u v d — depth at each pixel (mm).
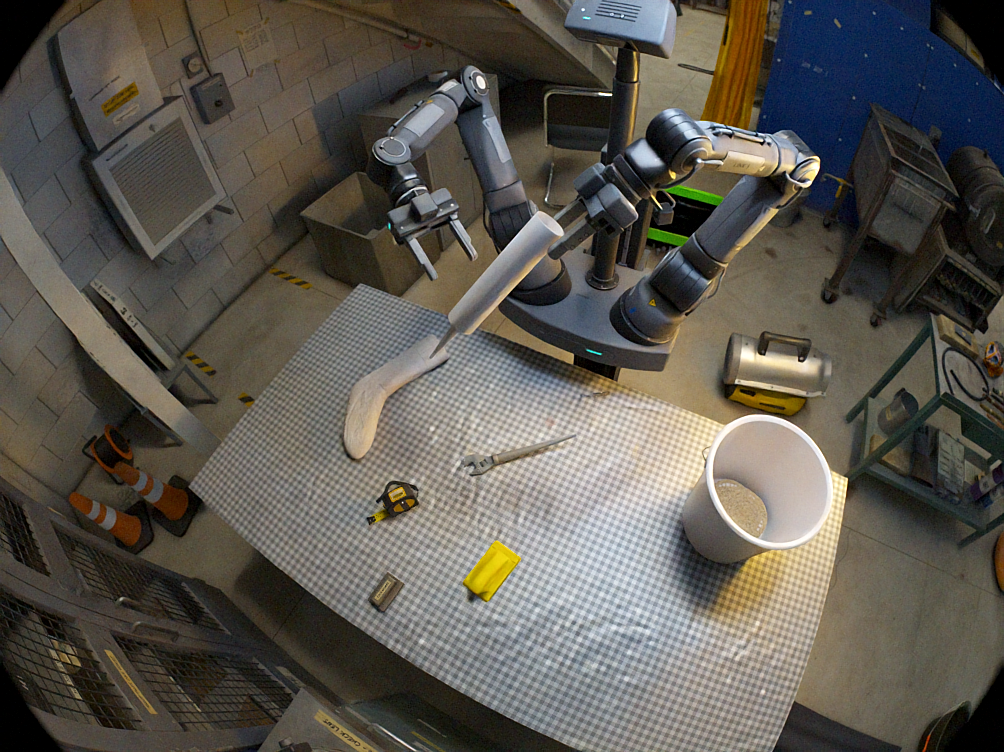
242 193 2364
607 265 1088
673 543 956
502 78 4161
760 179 692
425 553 980
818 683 1272
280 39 2020
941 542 1479
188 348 2448
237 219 2417
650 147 526
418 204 673
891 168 1526
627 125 780
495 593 922
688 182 3117
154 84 1409
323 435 1166
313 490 1077
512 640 862
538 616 889
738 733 692
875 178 1798
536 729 751
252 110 2138
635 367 1077
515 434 1141
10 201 563
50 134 1123
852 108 2128
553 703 781
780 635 804
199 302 2407
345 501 1058
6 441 1378
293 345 2393
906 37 1439
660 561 936
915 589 1390
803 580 866
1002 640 978
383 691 1422
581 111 2386
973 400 1054
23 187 1108
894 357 2121
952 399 1052
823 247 2677
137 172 1515
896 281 1968
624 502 1022
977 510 1310
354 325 1383
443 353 1251
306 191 2805
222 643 1054
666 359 1036
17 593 392
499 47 3246
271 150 2401
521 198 982
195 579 1402
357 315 1406
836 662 1304
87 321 927
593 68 3319
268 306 2591
